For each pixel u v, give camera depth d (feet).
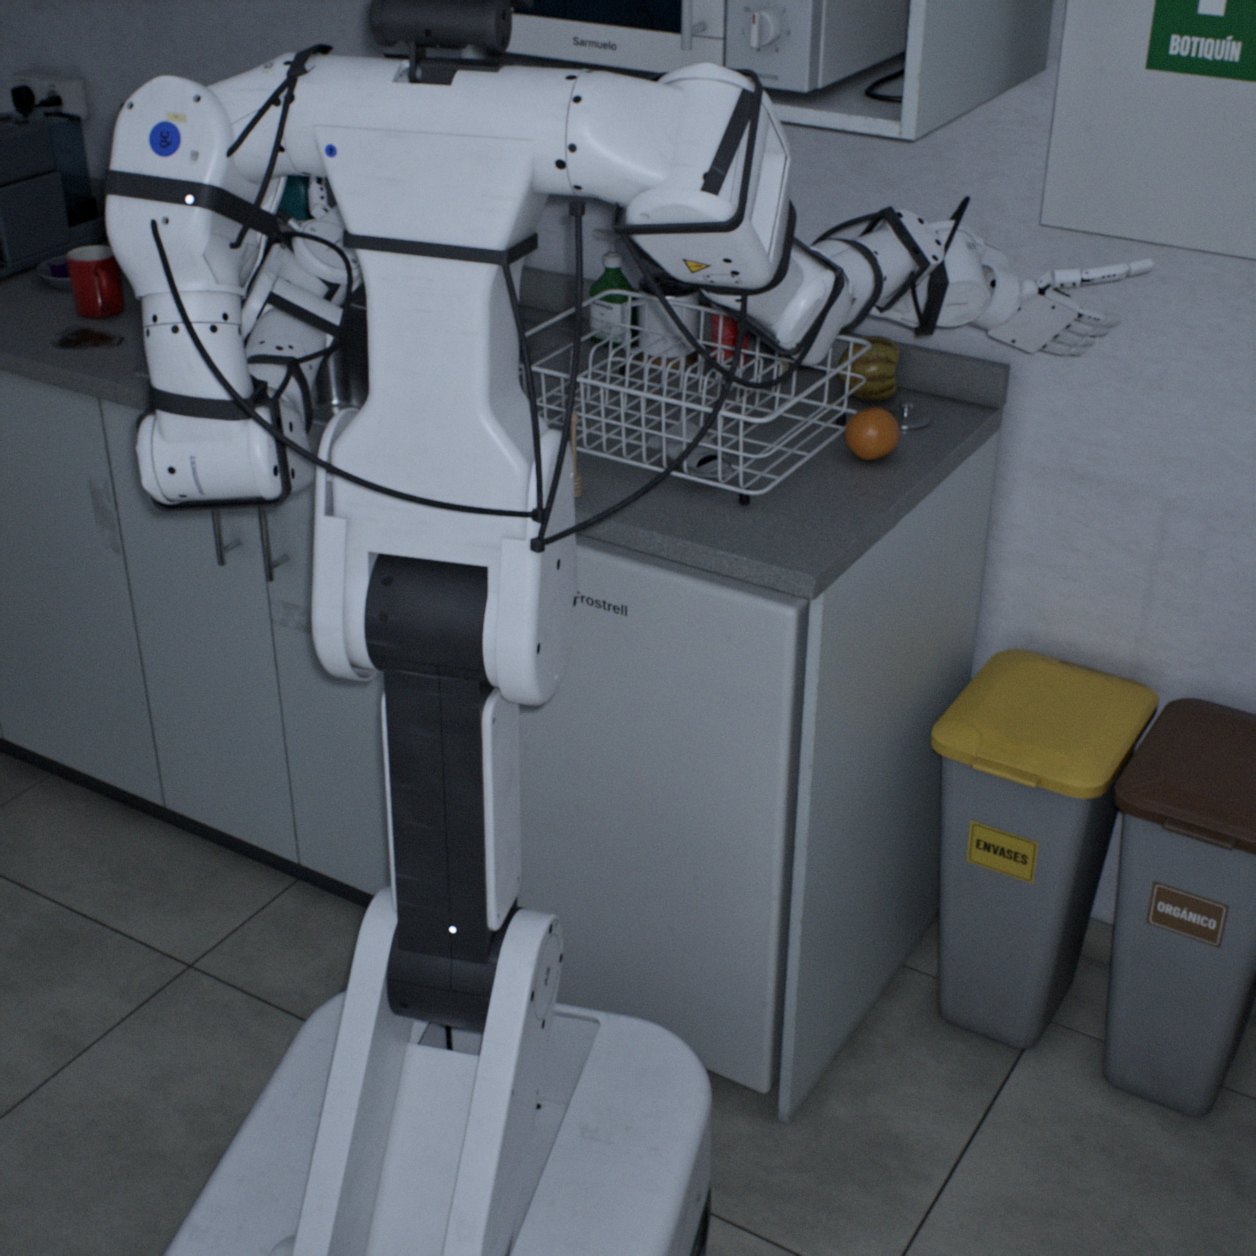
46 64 10.408
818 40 6.404
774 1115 8.153
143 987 8.911
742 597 6.881
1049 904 7.971
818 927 7.706
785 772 7.165
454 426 5.007
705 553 6.788
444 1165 6.088
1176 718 7.907
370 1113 5.924
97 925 9.337
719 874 7.598
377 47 9.063
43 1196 7.720
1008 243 7.701
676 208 4.622
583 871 8.058
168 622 8.951
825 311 5.407
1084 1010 8.780
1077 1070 8.413
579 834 7.964
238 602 8.579
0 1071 8.389
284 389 5.236
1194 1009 7.812
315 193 6.427
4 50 10.547
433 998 5.875
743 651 6.985
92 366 8.418
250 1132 6.401
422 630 5.231
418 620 5.227
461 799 5.540
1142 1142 8.013
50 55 10.357
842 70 6.640
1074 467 7.997
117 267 8.956
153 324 4.962
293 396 5.542
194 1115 8.144
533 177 4.714
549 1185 6.186
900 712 7.901
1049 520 8.181
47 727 9.986
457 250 4.790
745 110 4.693
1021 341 6.786
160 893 9.575
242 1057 8.476
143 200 4.830
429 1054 6.196
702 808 7.480
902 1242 7.512
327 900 9.526
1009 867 7.982
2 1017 8.716
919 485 7.300
